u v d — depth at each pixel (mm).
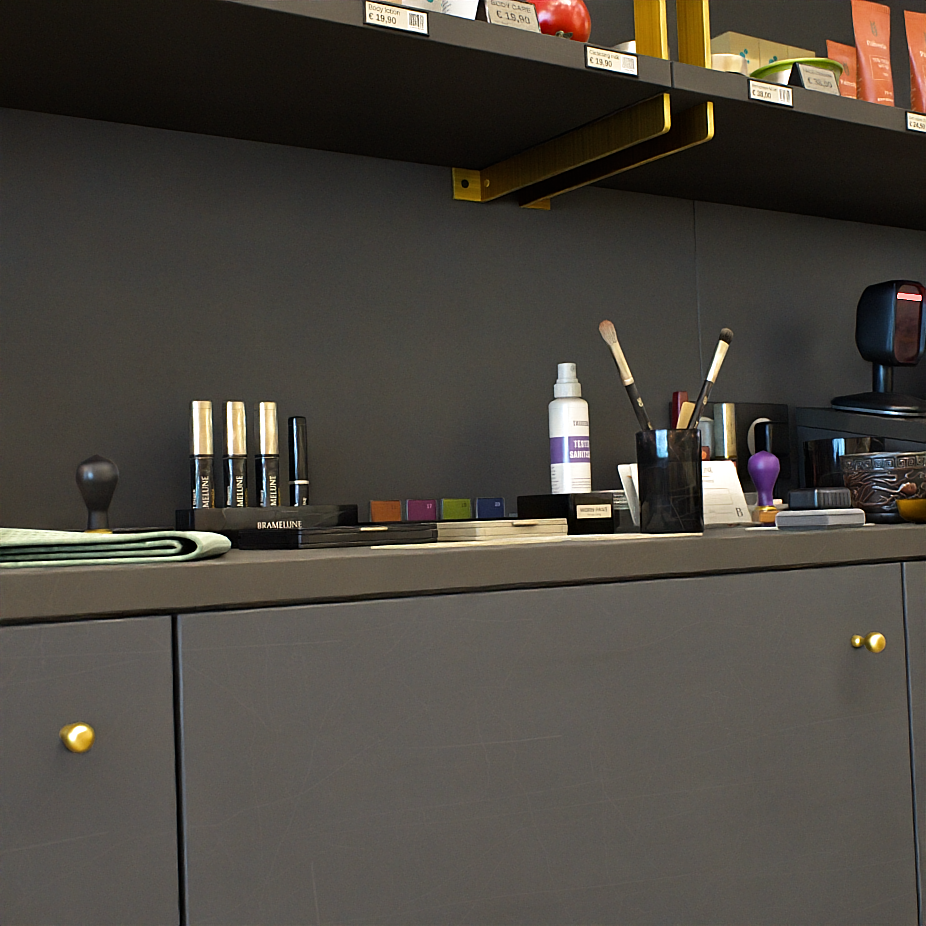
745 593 833
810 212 1533
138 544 679
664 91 1075
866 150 1273
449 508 1170
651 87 1061
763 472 1168
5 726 586
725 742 817
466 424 1277
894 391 1617
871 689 891
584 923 752
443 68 999
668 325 1424
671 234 1433
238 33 913
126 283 1102
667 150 1144
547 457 1327
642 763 781
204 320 1137
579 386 1241
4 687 587
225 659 643
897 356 1444
